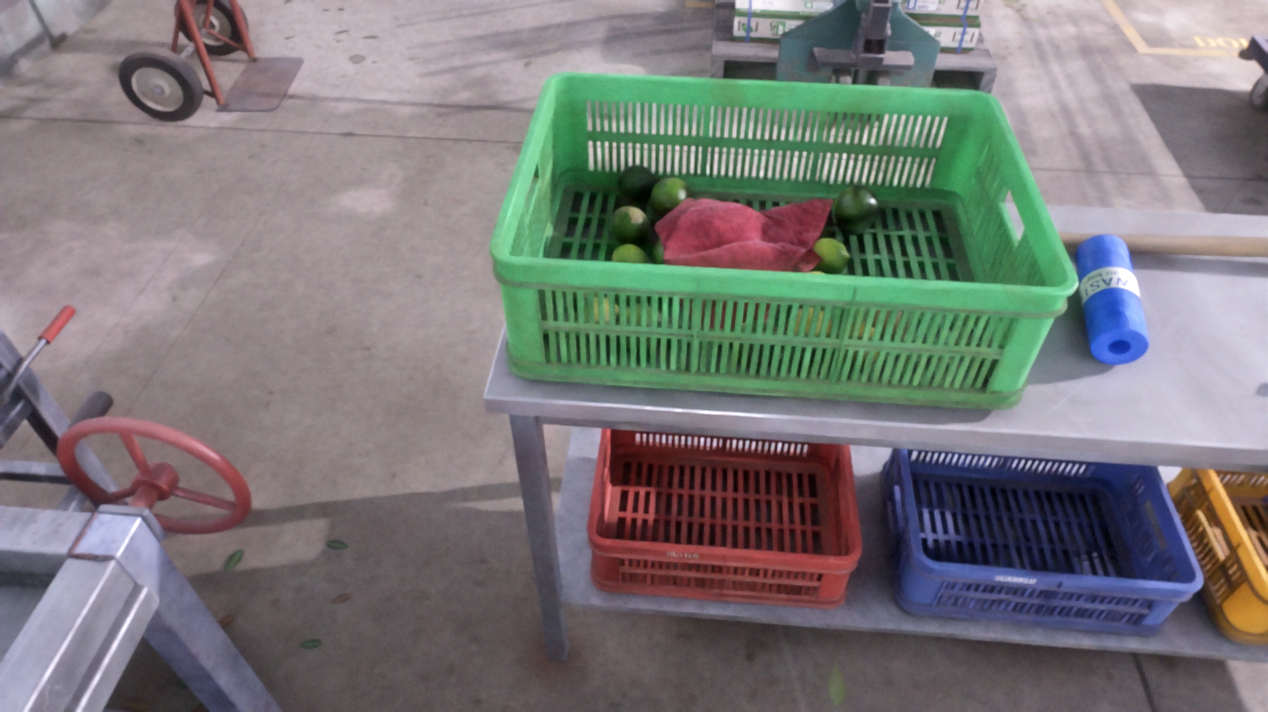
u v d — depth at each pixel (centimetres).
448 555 167.9
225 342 210.3
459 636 155.9
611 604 137.0
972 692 149.1
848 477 136.2
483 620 158.1
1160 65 319.5
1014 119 290.3
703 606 136.8
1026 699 148.3
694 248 106.9
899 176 122.6
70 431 87.9
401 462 184.2
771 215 111.4
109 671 82.4
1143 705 147.7
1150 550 136.8
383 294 223.5
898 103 114.5
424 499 177.3
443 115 289.6
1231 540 131.7
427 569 165.6
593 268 86.4
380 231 243.0
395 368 204.3
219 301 221.1
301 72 311.0
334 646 154.3
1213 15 351.8
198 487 179.1
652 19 345.4
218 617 158.2
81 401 196.1
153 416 193.0
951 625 134.8
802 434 102.8
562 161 124.6
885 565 142.4
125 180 260.5
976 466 152.2
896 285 84.8
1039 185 261.9
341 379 201.6
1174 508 132.4
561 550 144.0
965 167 119.7
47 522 87.0
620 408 98.5
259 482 180.2
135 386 199.6
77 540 85.2
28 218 246.3
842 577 129.6
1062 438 95.9
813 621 135.1
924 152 119.5
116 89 301.0
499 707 146.7
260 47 325.2
